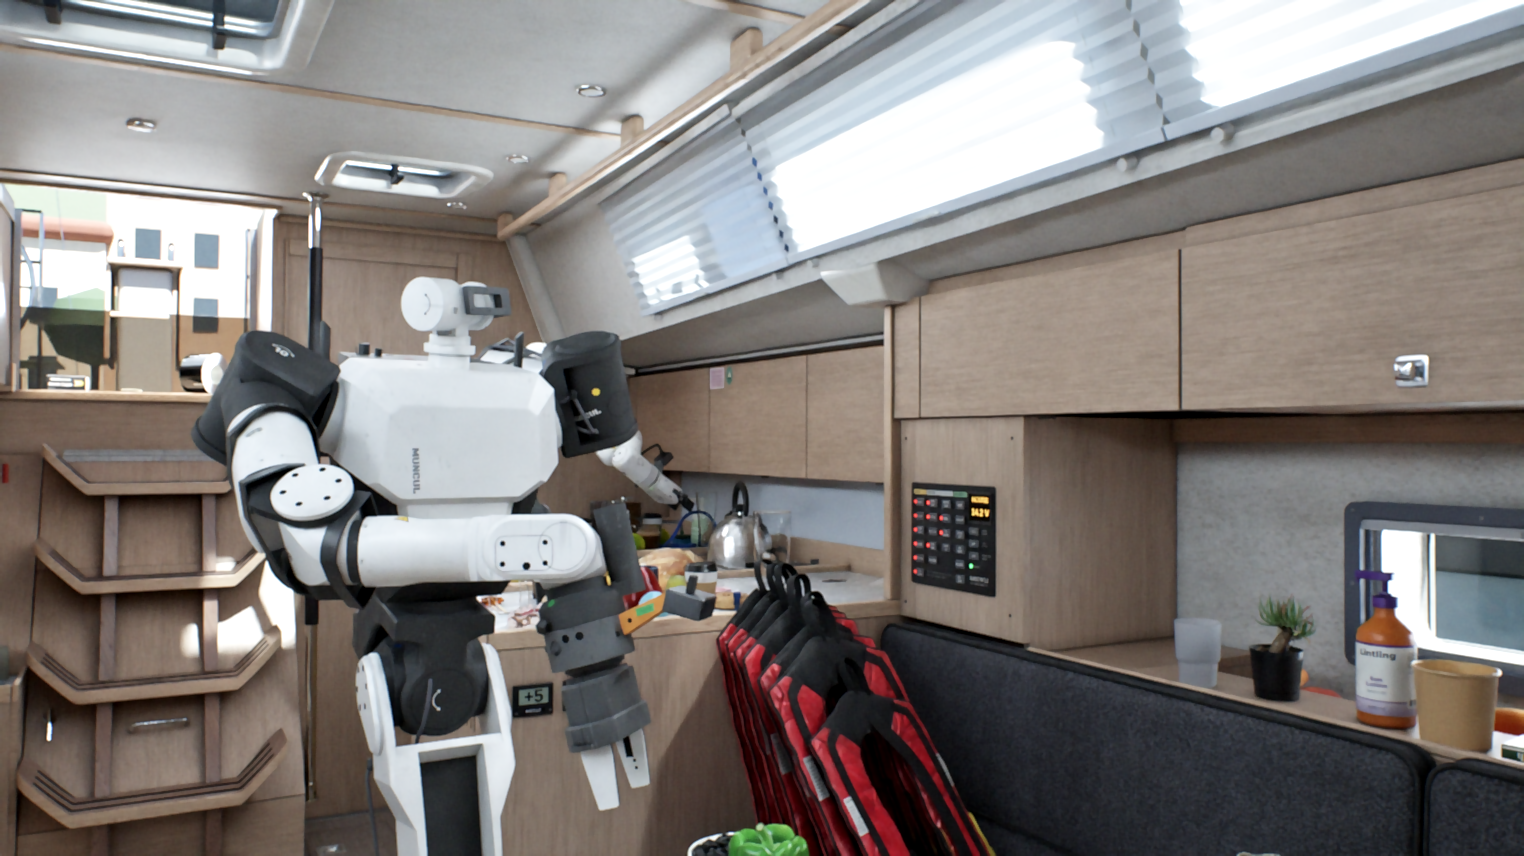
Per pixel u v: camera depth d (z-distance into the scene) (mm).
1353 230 1423
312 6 1827
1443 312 1323
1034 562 1991
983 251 2003
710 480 3943
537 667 1924
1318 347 1464
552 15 1893
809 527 3348
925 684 2110
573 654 1104
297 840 3133
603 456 3274
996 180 1765
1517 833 1200
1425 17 1133
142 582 3178
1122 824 1668
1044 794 1814
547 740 1931
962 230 1906
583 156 2830
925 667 2114
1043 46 1572
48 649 3091
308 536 1105
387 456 1320
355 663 3679
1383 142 1311
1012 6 1596
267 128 2587
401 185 3202
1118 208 1679
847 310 2628
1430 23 1133
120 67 2146
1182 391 1656
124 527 3375
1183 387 1655
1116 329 1771
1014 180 1717
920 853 1833
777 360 3174
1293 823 1427
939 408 2166
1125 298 1755
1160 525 2151
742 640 1941
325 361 1364
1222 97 1369
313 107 2422
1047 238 1864
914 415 2237
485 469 1384
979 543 2076
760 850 1140
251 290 4062
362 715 1445
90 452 3480
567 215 3477
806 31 1756
